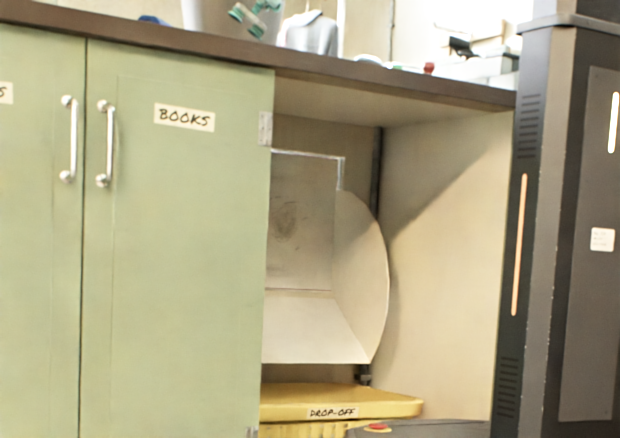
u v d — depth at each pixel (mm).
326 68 1939
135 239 1819
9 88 1668
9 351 1734
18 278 1723
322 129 2574
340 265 2642
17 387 1750
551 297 1592
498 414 1667
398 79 2026
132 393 1861
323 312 2613
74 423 1815
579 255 1604
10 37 1659
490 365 2344
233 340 1952
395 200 2621
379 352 2702
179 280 1875
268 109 1918
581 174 1580
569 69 1542
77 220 1762
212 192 1882
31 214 1718
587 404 1664
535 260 1589
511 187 1624
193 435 1939
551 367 1613
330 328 2580
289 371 2632
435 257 2495
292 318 2547
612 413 1700
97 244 1787
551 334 1602
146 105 1792
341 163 2637
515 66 2427
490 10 5105
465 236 2401
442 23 5414
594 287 1631
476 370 2385
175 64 1810
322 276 2665
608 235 1629
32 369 1759
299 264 2623
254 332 1976
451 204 2439
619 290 1661
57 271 1758
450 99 2154
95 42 1731
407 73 2035
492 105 2199
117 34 1722
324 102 2290
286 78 2017
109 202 1787
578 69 1547
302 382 2658
